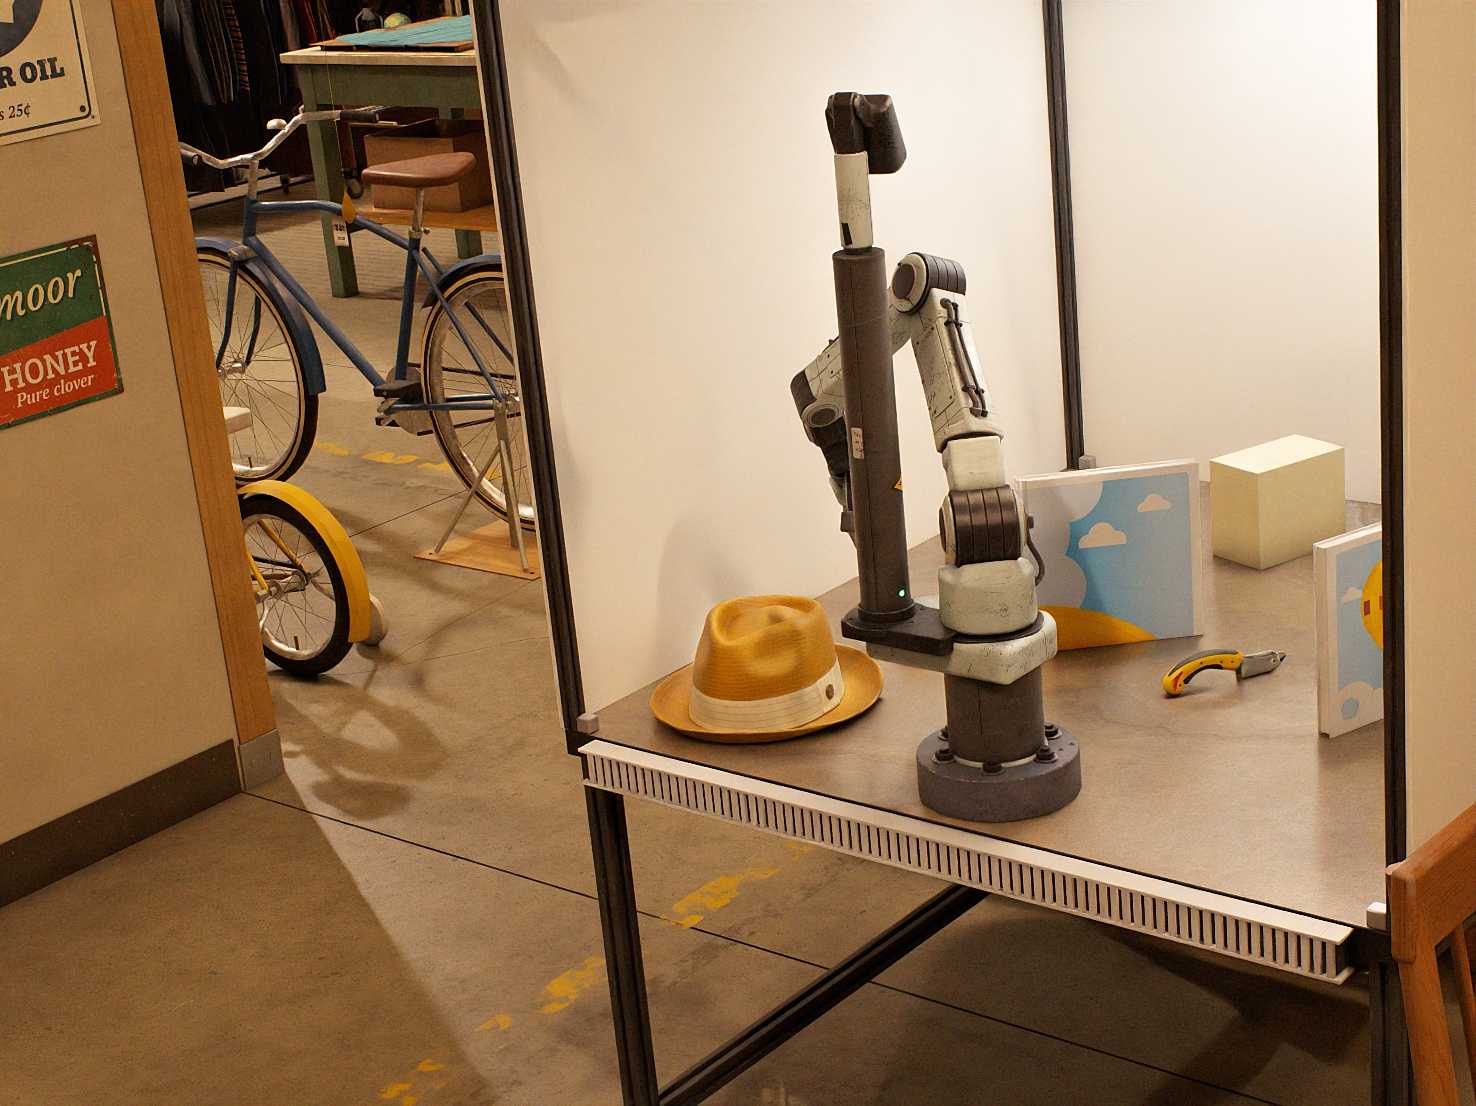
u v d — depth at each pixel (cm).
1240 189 330.8
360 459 674.9
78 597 427.1
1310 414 334.4
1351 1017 346.4
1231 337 338.6
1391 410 204.0
